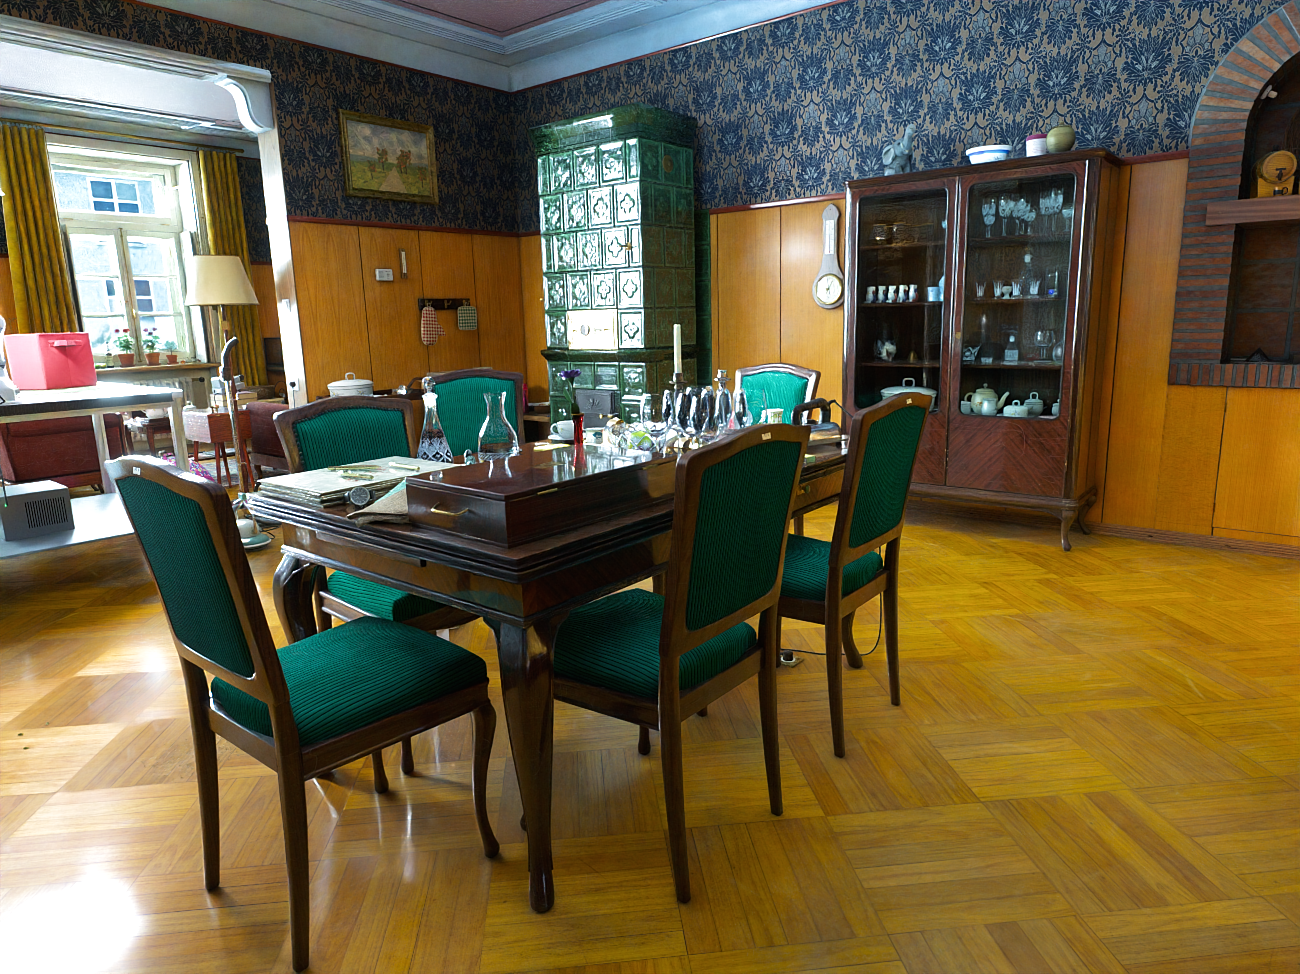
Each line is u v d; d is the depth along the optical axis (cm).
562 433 273.1
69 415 365.9
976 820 193.3
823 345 511.0
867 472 208.1
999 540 422.6
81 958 158.6
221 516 131.4
